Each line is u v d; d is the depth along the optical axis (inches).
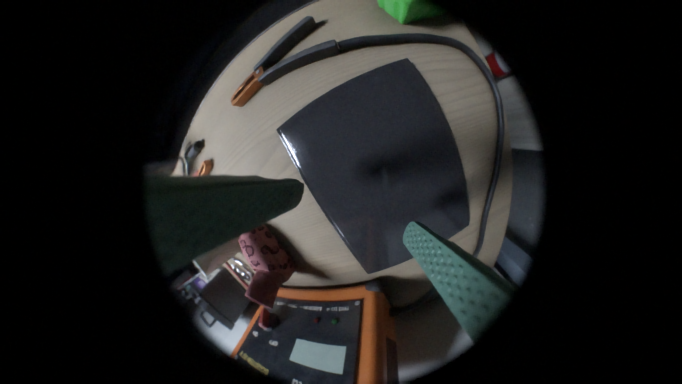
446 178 4.72
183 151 7.26
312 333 4.09
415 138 4.51
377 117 4.52
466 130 4.23
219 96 5.21
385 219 5.61
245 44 28.81
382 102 4.31
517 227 7.13
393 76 3.88
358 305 5.35
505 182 4.30
